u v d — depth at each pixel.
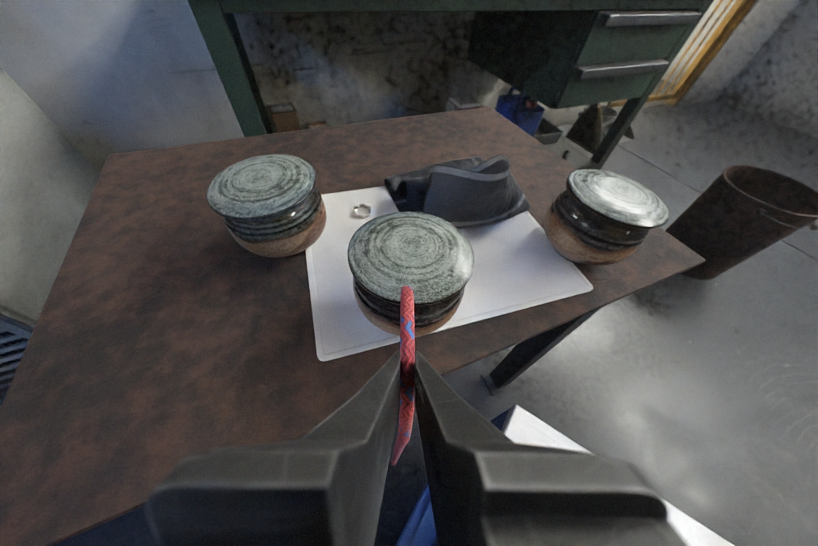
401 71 1.359
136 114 1.098
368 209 0.378
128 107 1.074
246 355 0.249
